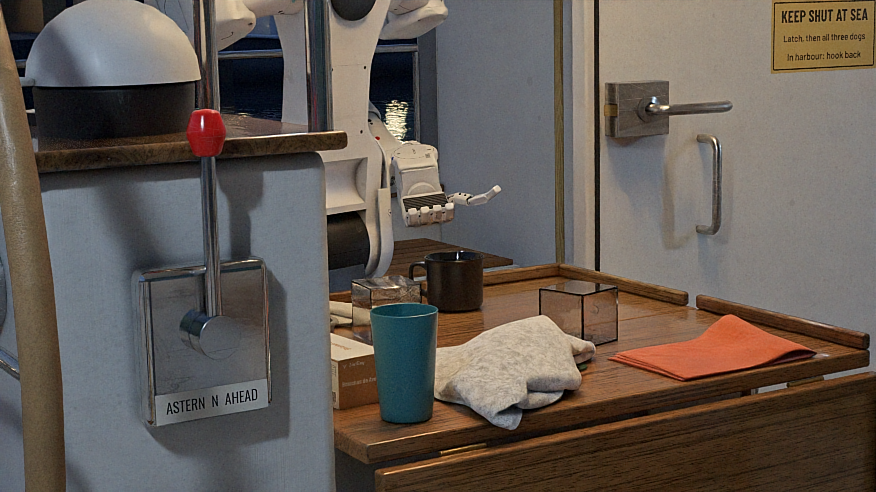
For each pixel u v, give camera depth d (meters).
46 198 1.448
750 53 2.678
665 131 2.569
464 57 4.693
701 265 2.696
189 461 1.558
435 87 4.860
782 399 1.912
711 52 2.642
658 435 1.814
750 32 2.672
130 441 1.522
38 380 1.142
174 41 1.578
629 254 2.626
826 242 2.812
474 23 4.624
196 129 1.450
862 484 2.007
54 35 1.554
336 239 2.556
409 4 2.597
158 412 1.495
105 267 1.485
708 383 1.882
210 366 1.518
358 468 1.803
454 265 2.296
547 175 4.374
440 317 2.284
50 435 1.154
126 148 1.459
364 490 1.811
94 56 1.530
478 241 4.732
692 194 2.666
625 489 1.799
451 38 4.746
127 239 1.493
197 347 1.489
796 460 1.938
